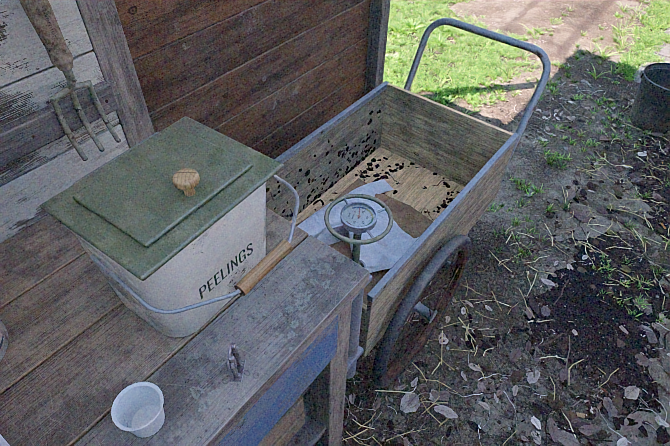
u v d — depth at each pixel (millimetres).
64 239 822
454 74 2798
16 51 702
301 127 1792
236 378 654
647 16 3327
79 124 808
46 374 655
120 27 808
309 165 1493
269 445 1035
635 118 2491
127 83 866
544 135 2432
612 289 1777
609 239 1947
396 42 3075
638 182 2192
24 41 704
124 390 594
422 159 1741
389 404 1473
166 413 622
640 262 1873
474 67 2866
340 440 1322
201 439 601
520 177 2213
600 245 1925
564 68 2901
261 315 725
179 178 581
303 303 741
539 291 1774
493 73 2844
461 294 1759
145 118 932
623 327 1666
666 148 2370
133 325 710
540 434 1417
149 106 1216
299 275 778
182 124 717
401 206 1604
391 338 1192
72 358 672
